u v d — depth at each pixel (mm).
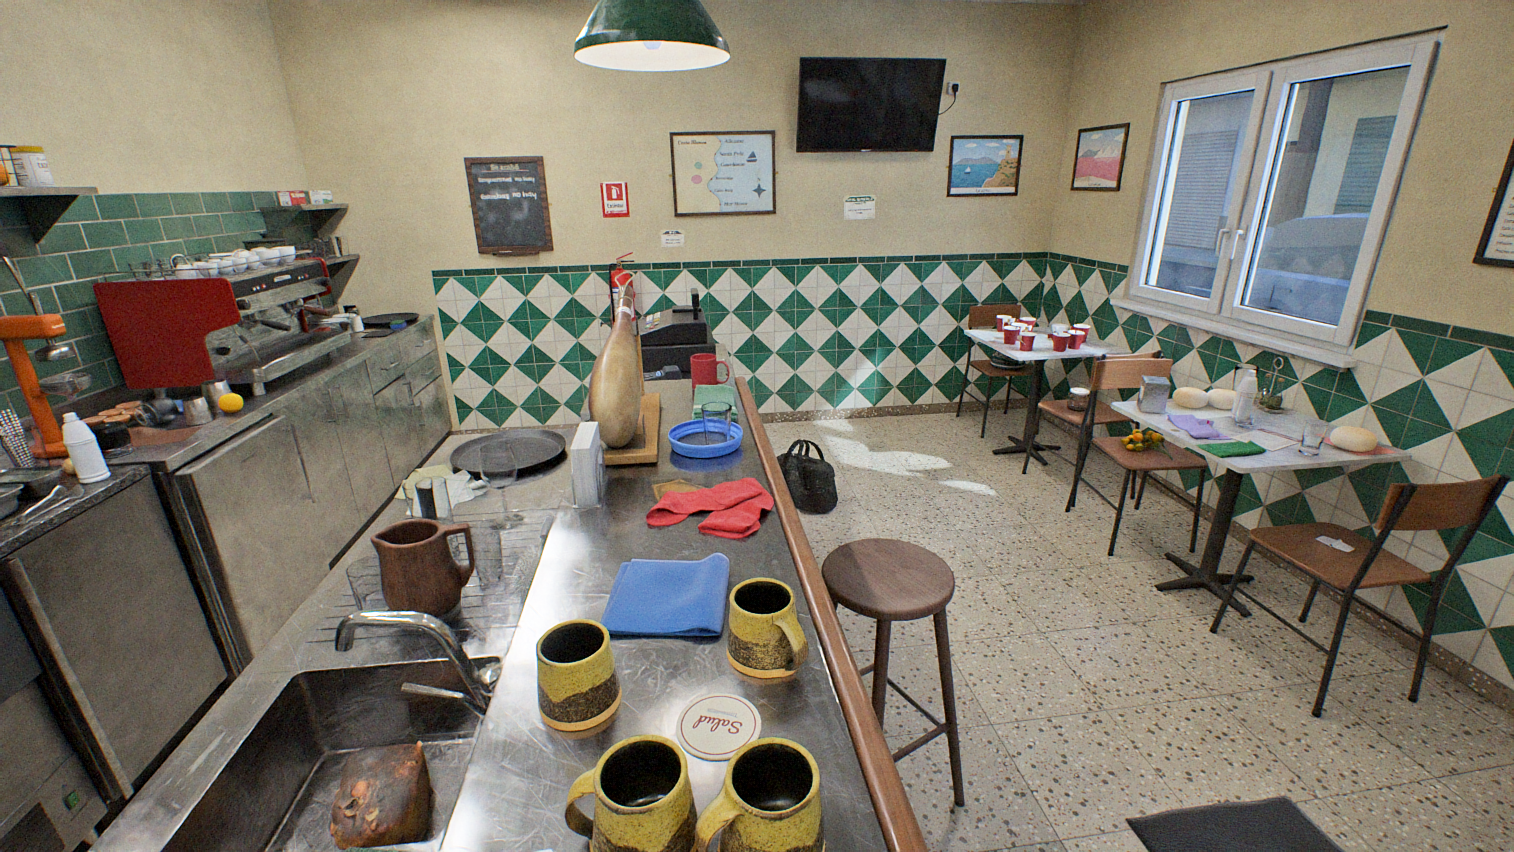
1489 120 1979
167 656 1900
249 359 2580
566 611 949
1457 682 2147
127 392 2435
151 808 804
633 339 1659
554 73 3755
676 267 4229
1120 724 2030
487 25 3629
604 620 910
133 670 1777
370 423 3239
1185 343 3317
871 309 4490
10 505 1565
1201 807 1736
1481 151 2007
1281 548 2163
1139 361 3083
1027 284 4566
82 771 1620
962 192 4277
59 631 1567
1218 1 2967
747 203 4135
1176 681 2199
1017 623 2515
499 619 1169
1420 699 2083
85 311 2292
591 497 1249
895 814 628
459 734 1129
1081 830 1696
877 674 1496
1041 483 3683
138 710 1783
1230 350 3040
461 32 3625
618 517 1219
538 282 4154
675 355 2509
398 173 3835
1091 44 3899
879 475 3823
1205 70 3073
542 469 1797
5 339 1855
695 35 1110
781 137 4031
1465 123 2045
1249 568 2833
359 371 3156
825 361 4581
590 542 1134
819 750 707
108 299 2290
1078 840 1670
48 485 1667
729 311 4373
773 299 4382
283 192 3334
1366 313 2405
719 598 946
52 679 1542
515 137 3847
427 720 1110
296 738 1033
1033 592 2703
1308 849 1612
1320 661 2269
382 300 4073
